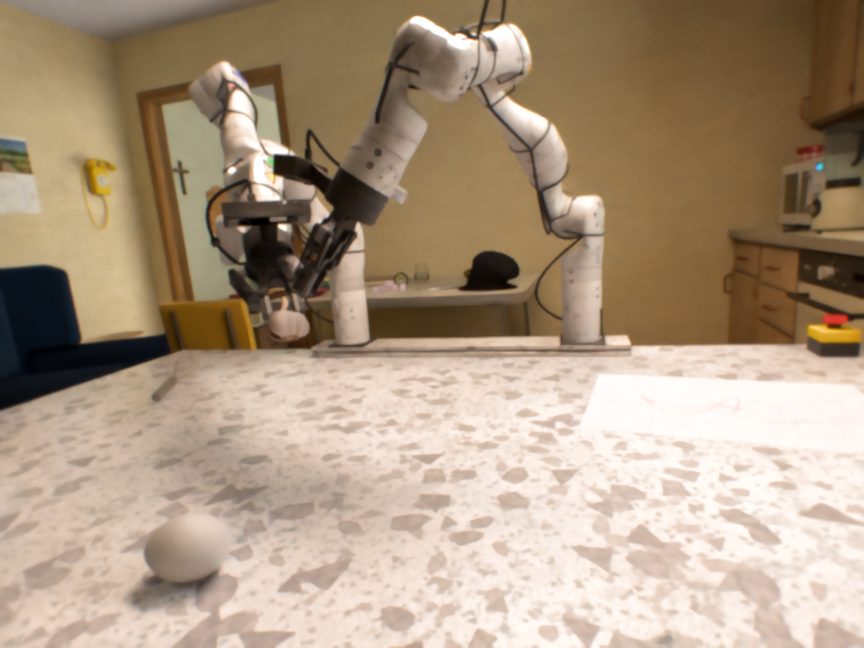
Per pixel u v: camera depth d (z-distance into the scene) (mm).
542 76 2721
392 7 2870
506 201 2916
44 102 3018
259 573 501
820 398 832
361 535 552
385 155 623
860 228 1790
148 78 3428
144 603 471
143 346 2421
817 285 1678
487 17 2738
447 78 598
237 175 891
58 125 3097
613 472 645
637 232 2749
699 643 381
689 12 2471
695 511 548
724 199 2597
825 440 686
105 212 3394
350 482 672
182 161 4046
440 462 710
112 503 665
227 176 917
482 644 395
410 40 592
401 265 3186
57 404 1137
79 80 3228
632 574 459
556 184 1053
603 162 2724
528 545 512
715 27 2453
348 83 3036
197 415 989
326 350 1378
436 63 594
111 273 3432
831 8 2154
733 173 2561
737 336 2544
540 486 625
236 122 964
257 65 3180
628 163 2690
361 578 482
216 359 1468
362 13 2925
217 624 438
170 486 700
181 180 4023
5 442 922
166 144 3627
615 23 2571
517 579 465
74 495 695
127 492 692
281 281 765
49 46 3049
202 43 3257
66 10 2957
